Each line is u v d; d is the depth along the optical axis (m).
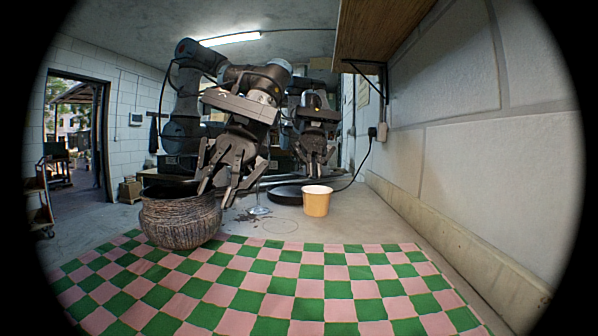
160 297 0.144
